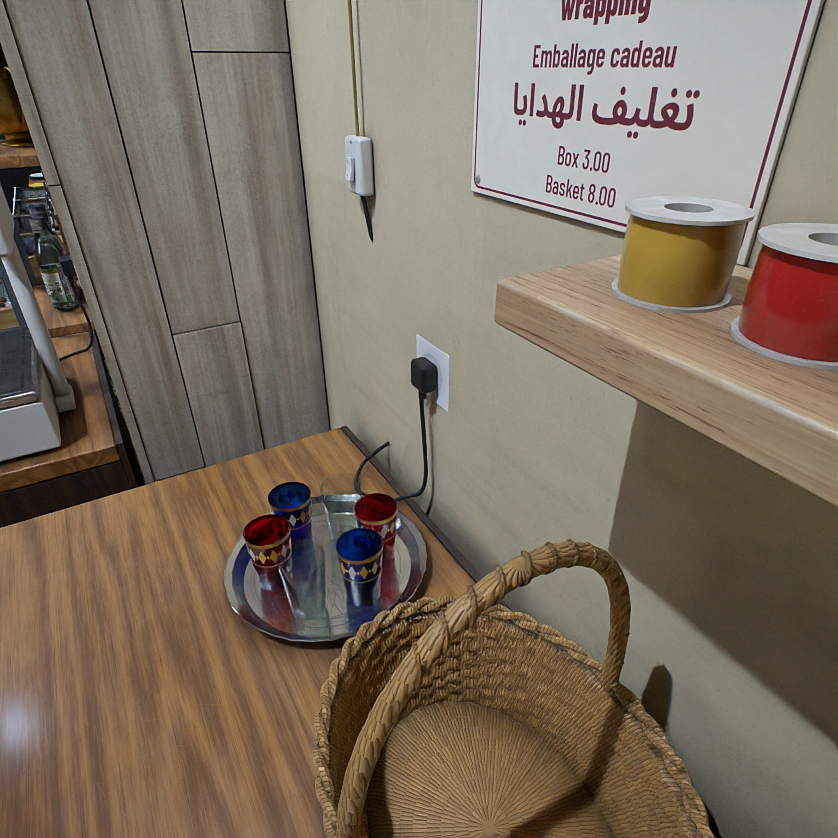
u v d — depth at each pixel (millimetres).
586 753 523
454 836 492
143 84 811
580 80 427
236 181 929
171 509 868
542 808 510
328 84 800
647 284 295
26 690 617
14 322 1834
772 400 216
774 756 448
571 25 421
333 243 942
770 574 407
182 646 663
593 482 545
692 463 439
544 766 540
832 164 307
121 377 992
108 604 715
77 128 795
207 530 829
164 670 637
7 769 548
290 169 962
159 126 843
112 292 909
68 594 729
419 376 745
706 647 478
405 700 311
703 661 485
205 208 925
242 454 1161
